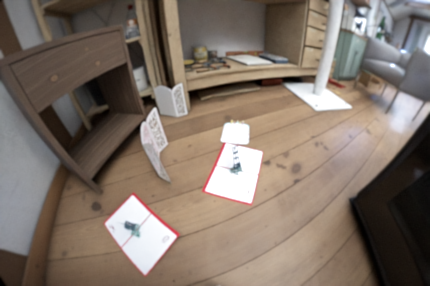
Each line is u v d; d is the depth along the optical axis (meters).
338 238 0.294
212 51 1.034
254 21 1.062
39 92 0.186
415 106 1.194
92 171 0.397
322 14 0.700
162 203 0.434
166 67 1.064
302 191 0.444
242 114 0.818
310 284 0.218
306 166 0.525
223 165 0.553
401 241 0.137
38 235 0.205
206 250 0.324
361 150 0.559
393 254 0.144
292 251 0.300
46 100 0.210
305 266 0.259
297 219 0.372
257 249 0.319
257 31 1.140
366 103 1.020
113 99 0.646
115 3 0.569
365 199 0.290
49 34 0.323
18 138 0.235
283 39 0.974
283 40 0.979
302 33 0.786
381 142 0.590
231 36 1.098
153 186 0.483
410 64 0.508
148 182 0.496
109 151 0.478
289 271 0.258
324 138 0.645
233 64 0.902
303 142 0.630
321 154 0.566
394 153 0.509
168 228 0.365
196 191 0.472
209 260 0.302
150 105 0.969
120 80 0.550
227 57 1.057
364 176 0.443
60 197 0.386
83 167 0.407
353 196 0.389
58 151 0.264
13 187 0.179
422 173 0.127
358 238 0.273
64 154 0.285
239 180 0.500
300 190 0.448
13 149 0.207
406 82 0.606
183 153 0.607
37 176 0.298
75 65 0.271
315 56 0.939
